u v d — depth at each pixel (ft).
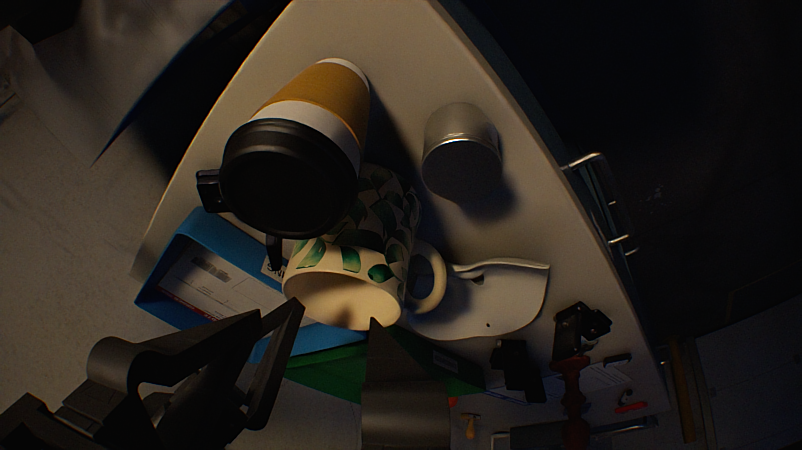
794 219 4.174
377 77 0.679
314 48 0.636
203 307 1.691
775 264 5.262
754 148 3.419
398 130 0.777
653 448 7.489
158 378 0.266
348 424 2.580
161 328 1.813
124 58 0.850
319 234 0.529
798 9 1.798
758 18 2.150
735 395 6.294
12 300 1.108
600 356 1.728
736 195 4.131
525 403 2.613
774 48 2.305
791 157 3.288
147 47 0.827
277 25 0.598
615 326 1.426
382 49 0.630
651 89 3.272
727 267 5.557
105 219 1.736
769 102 2.837
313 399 2.452
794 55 2.226
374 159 0.850
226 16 2.972
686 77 3.026
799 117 2.780
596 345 1.605
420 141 0.795
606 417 3.264
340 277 0.928
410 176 0.881
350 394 2.444
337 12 0.575
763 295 6.262
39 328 1.199
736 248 5.073
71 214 1.551
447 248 1.092
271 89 0.716
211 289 1.491
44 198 1.418
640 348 1.629
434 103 0.713
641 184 4.371
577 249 1.028
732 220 4.550
